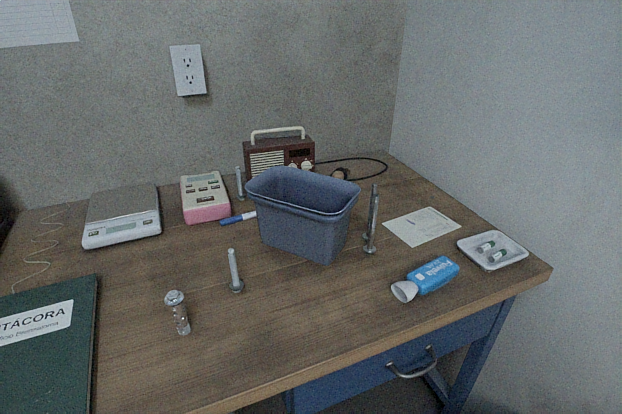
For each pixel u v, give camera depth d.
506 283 0.660
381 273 0.676
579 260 0.690
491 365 0.988
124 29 0.749
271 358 0.511
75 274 0.642
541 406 0.845
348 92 1.069
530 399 0.875
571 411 0.766
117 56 0.769
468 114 0.883
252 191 0.680
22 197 0.826
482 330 0.779
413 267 0.693
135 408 0.437
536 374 0.843
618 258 0.618
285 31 0.900
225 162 1.016
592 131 0.617
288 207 0.627
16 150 0.771
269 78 0.946
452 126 0.944
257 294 0.619
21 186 0.813
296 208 0.622
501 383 0.963
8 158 0.771
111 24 0.733
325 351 0.524
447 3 0.863
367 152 1.186
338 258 0.710
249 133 1.003
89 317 0.531
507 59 0.746
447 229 0.808
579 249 0.685
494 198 0.863
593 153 0.623
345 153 1.181
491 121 0.823
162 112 0.874
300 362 0.507
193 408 0.442
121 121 0.842
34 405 0.408
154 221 0.748
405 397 1.229
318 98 1.038
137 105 0.840
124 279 0.637
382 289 0.639
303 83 0.994
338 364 0.528
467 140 0.906
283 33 0.901
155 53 0.800
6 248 0.697
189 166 0.976
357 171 1.057
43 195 0.846
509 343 0.909
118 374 0.476
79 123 0.803
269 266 0.683
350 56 1.012
